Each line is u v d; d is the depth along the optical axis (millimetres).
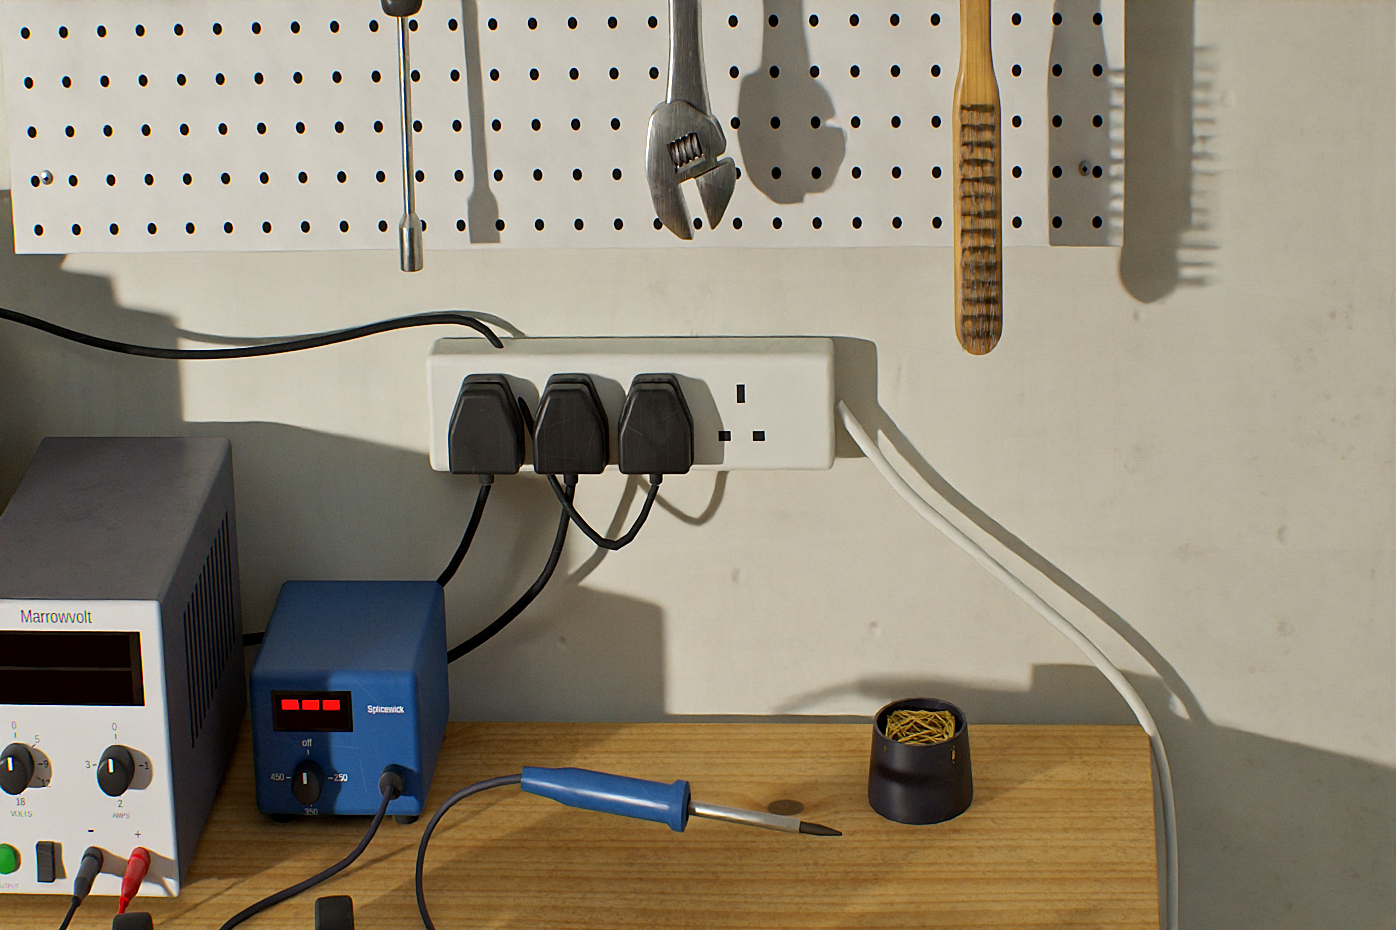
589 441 2428
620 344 2452
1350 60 2374
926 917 2290
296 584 2483
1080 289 2430
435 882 2347
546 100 2381
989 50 2283
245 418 2503
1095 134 2358
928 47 2351
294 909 2325
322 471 2509
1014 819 2387
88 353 2499
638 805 2308
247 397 2498
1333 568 2469
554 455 2432
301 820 2419
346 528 2518
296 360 2488
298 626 2430
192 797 2356
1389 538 2460
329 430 2500
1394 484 2449
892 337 2450
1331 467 2449
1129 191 2410
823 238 2391
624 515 2499
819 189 2383
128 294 2485
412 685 2371
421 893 2313
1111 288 2429
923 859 2349
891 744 2382
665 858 2362
